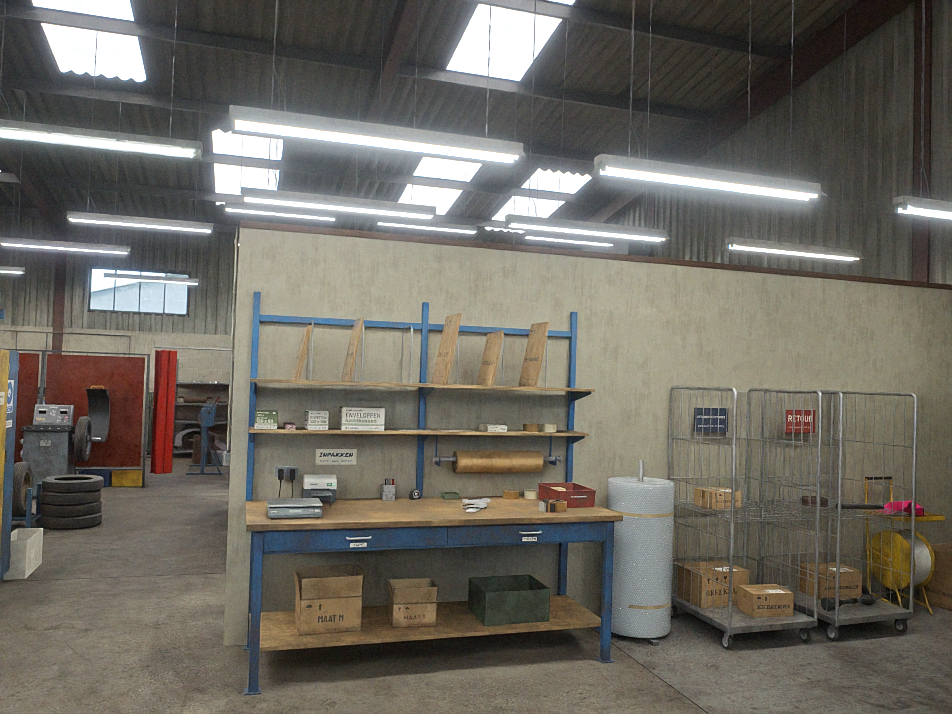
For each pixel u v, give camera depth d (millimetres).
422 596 4532
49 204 13302
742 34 9183
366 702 3975
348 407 4719
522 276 5361
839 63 8719
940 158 7375
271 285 4840
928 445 6470
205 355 15137
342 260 4979
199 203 14186
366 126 3930
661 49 9425
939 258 7347
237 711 3813
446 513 4536
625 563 5054
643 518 5025
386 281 5066
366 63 9488
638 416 5624
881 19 8029
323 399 4928
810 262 9046
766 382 5973
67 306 14420
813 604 5457
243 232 4792
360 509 4574
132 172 12843
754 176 4654
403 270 5102
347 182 12075
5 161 12238
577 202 13952
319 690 4105
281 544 4093
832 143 8811
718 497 5328
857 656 4884
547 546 5388
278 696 4009
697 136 11280
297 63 9604
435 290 5167
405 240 5101
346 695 4053
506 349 5316
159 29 8757
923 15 5139
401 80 10102
